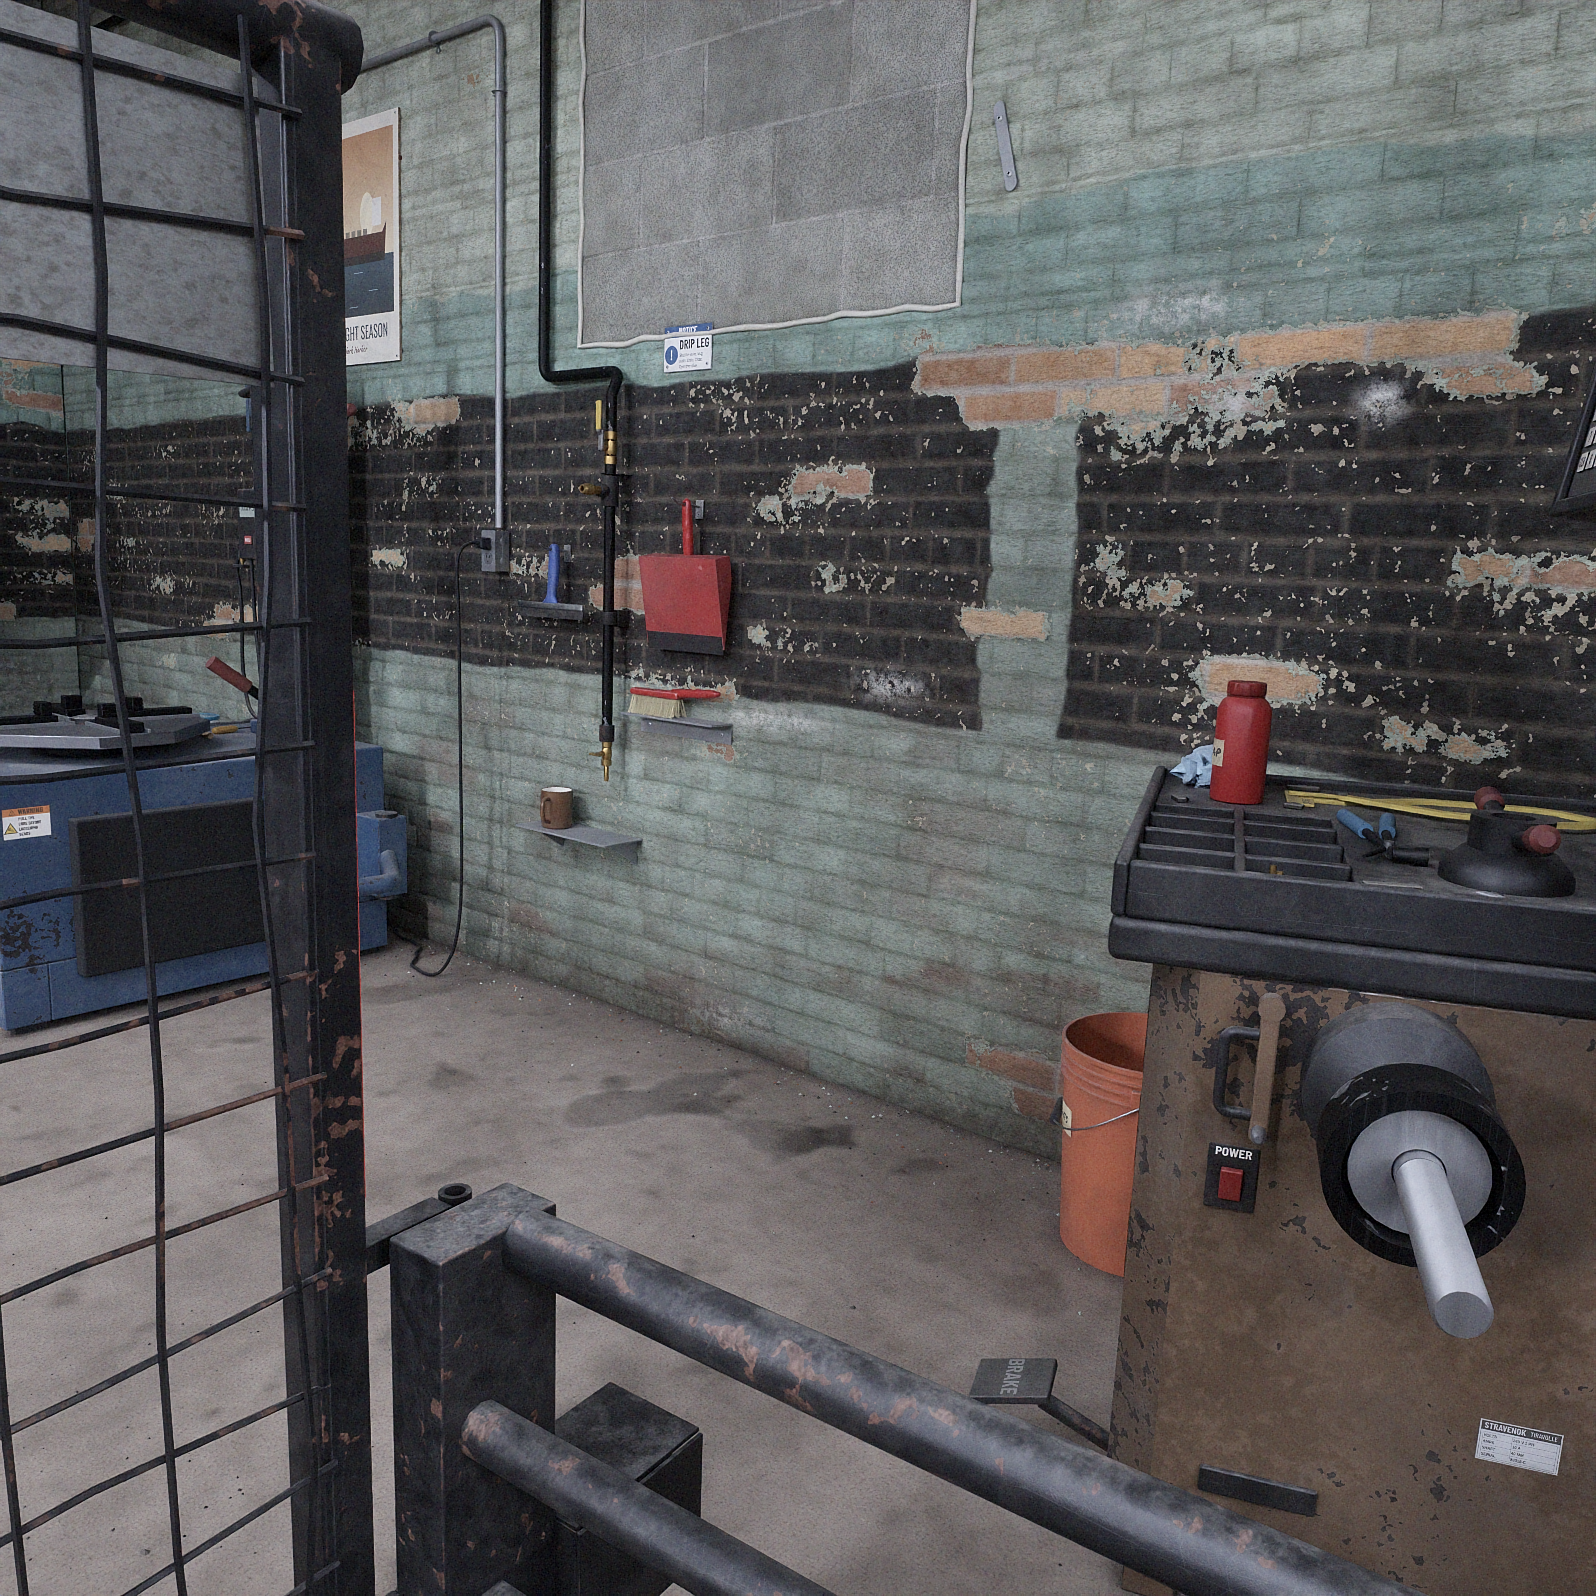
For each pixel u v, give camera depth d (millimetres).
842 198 2611
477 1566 846
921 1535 1544
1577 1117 1223
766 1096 2810
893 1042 2773
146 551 4719
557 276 3169
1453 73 1900
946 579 2556
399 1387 823
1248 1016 1306
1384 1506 1340
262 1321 1917
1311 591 2114
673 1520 734
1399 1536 1340
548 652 3345
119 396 4720
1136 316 2248
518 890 3541
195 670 4579
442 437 3531
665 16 2855
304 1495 822
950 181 2451
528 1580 890
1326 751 2129
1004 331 2415
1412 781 2047
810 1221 2280
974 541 2507
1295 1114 1306
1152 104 2189
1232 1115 1297
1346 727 2102
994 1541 1539
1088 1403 1805
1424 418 1978
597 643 3223
